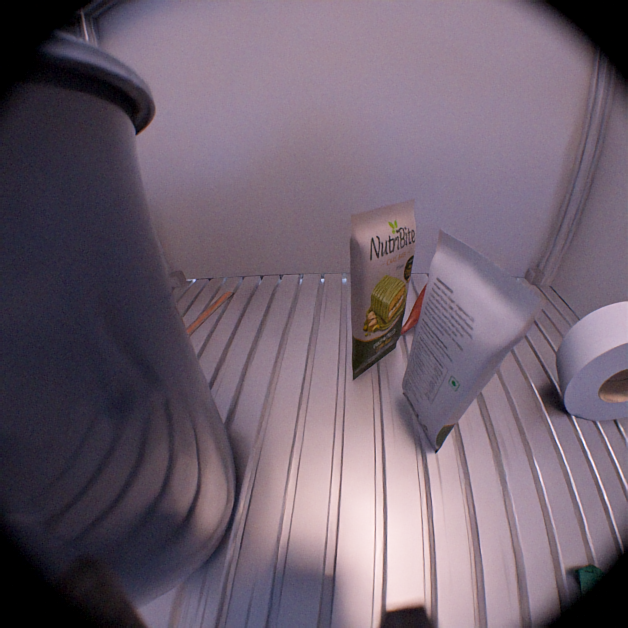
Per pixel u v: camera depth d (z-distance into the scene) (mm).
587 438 161
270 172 342
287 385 277
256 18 184
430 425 174
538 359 262
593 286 263
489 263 101
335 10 175
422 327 158
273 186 357
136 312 65
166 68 223
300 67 233
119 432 51
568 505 122
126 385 56
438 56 199
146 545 54
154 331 76
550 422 190
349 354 305
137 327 65
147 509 57
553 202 295
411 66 216
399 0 155
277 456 212
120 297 56
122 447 51
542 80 178
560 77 164
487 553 118
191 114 277
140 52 198
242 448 220
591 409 167
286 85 252
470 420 216
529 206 312
